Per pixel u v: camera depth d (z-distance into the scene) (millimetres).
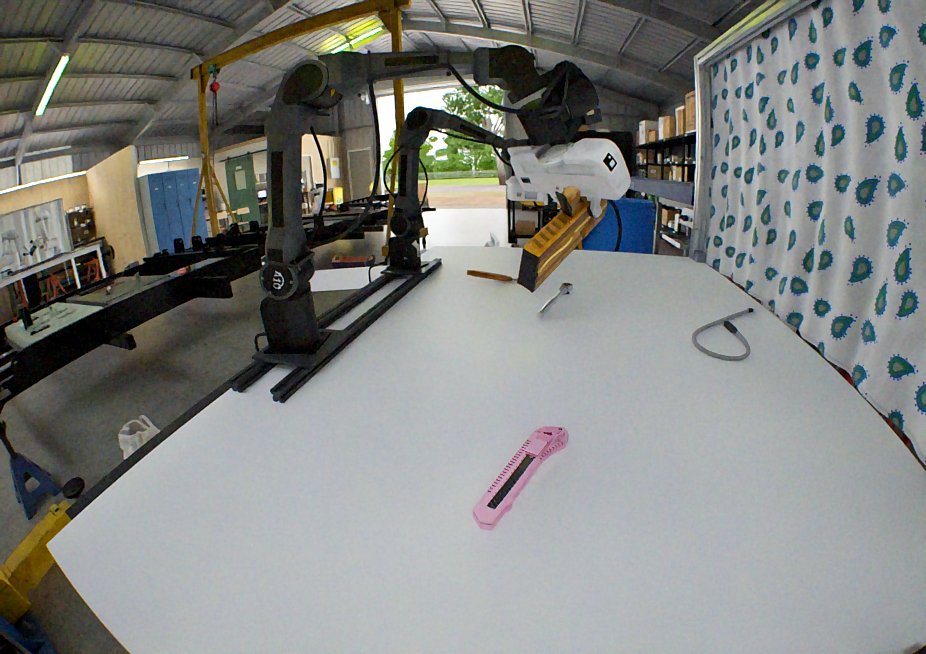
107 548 210
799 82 459
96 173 4917
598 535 266
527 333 651
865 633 87
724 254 957
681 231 5630
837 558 163
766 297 729
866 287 369
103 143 5434
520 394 476
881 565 128
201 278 2253
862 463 242
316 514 299
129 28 2983
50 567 563
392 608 216
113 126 5092
